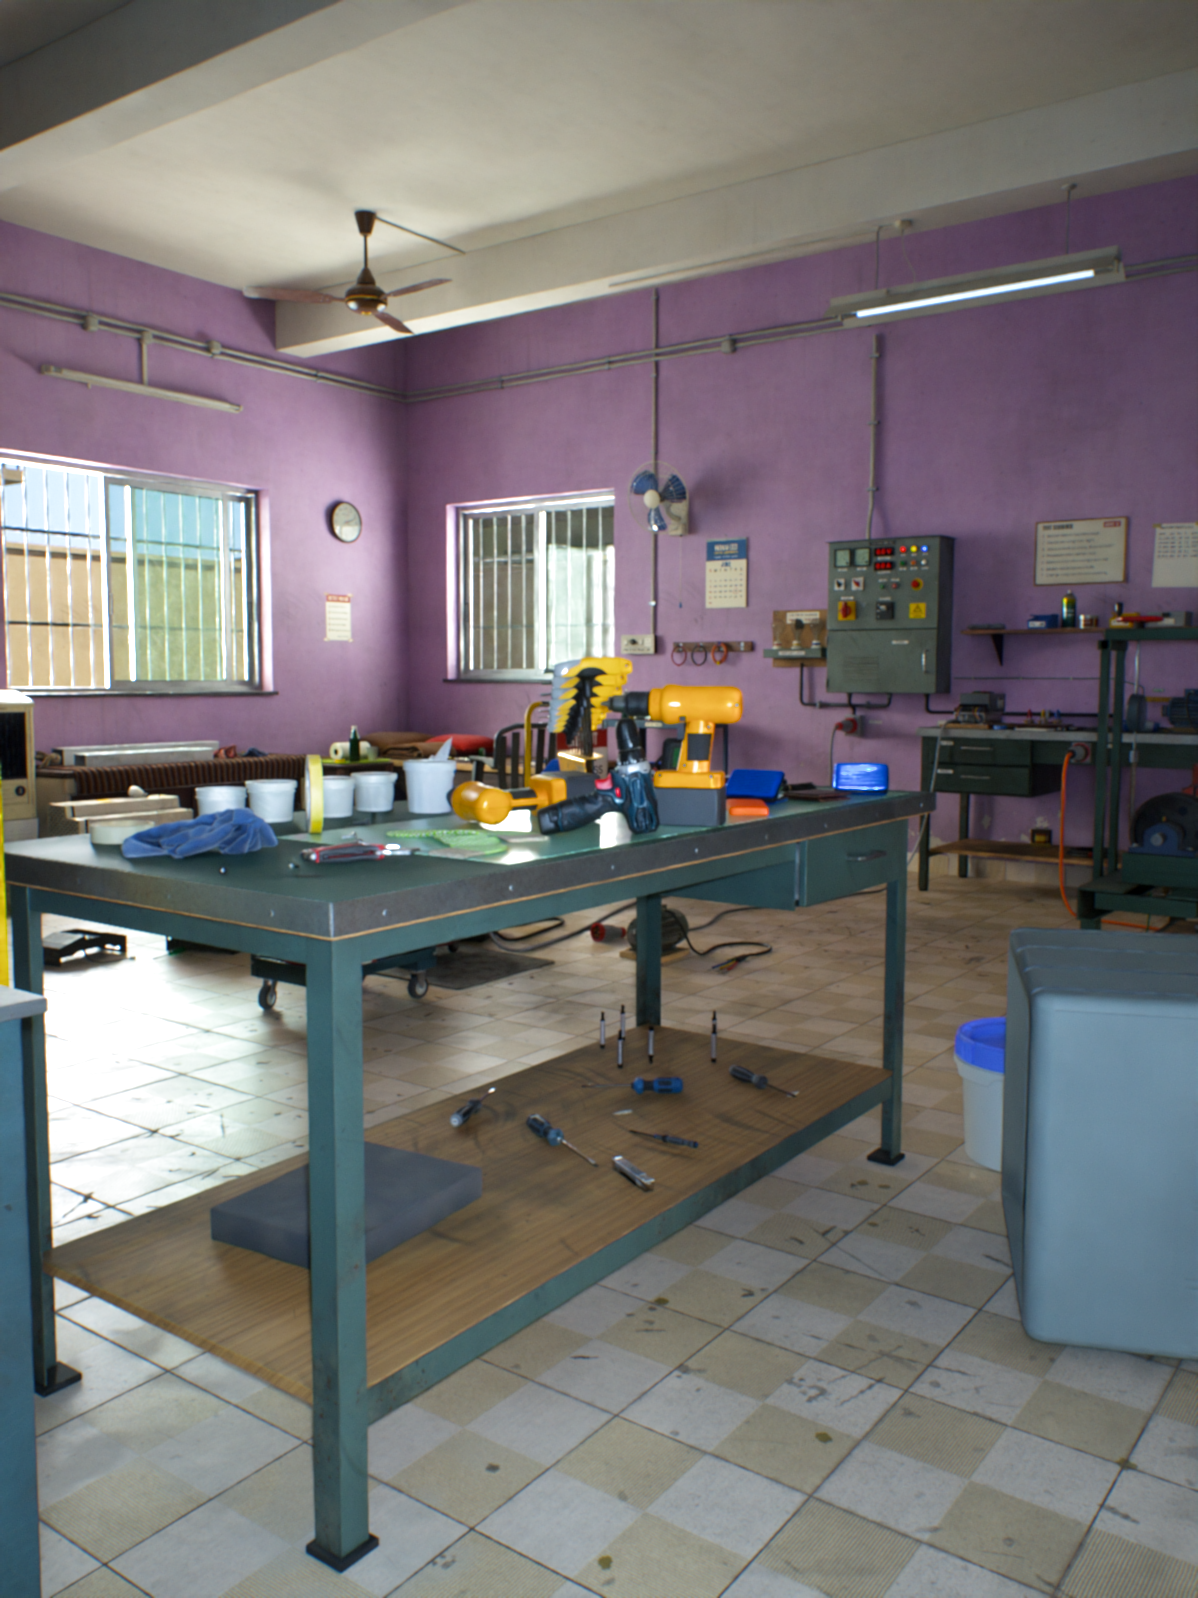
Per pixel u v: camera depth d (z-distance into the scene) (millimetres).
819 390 7154
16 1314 998
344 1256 1500
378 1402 1564
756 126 5469
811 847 2367
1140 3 4466
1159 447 6147
